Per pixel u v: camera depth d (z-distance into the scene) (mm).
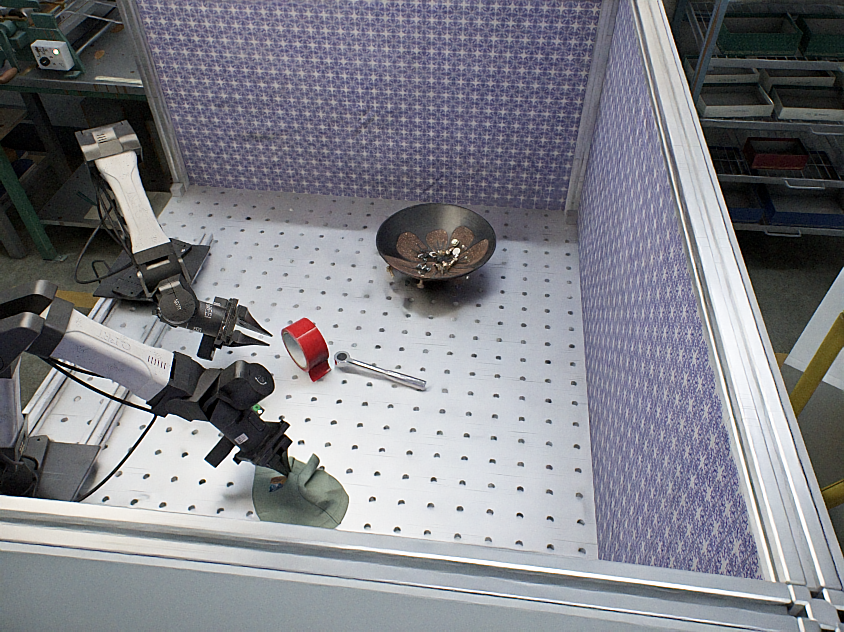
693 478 670
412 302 1537
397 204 1804
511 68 1530
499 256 1650
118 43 2423
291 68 1595
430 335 1477
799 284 2733
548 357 1418
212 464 1150
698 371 680
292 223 1747
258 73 1614
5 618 500
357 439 1275
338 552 420
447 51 1521
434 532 1143
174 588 427
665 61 887
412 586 399
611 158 1298
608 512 1058
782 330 2555
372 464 1237
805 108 2313
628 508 929
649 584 400
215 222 1751
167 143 1756
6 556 421
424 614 410
